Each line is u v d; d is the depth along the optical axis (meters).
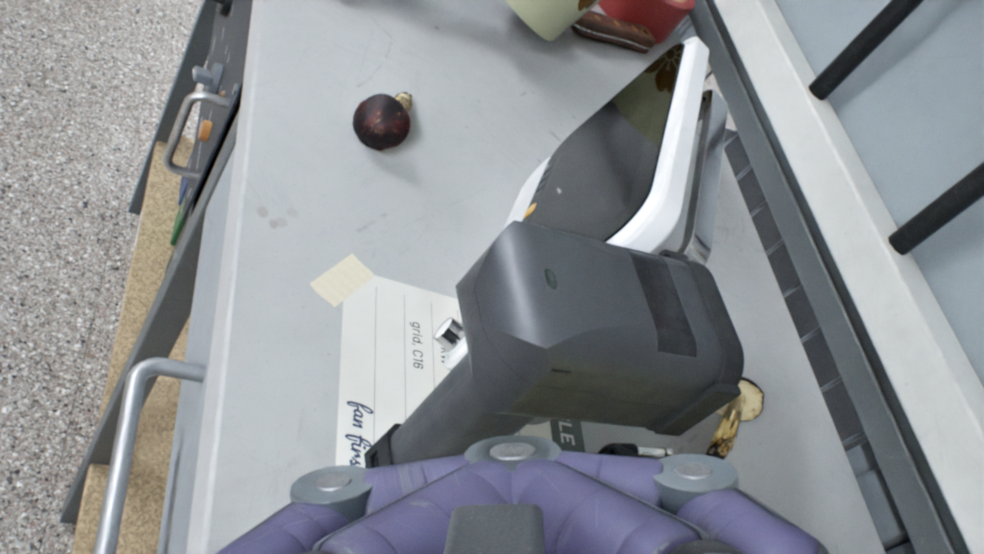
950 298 0.567
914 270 0.584
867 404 0.598
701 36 0.873
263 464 0.359
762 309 0.661
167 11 1.782
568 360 0.265
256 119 0.481
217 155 0.707
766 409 0.583
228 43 0.750
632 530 0.157
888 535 0.586
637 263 0.304
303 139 0.493
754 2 0.765
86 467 0.979
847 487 0.580
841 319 0.635
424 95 0.586
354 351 0.420
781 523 0.160
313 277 0.435
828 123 0.668
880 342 0.566
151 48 1.692
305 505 0.176
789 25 0.768
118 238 1.391
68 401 1.191
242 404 0.370
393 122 0.506
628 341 0.276
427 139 0.557
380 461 0.370
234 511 0.340
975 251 0.560
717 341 0.302
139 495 0.981
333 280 0.440
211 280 0.523
